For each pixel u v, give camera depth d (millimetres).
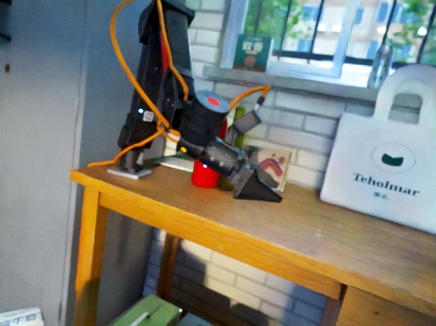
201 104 479
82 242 845
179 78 568
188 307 1394
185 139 517
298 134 1093
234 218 650
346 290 536
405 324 503
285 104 1100
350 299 535
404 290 481
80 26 858
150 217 742
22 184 1053
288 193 936
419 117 880
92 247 831
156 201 667
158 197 691
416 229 812
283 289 1185
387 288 489
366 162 850
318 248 576
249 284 1245
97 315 1196
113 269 1215
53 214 1002
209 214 646
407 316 500
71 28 873
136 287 1406
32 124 994
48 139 970
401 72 787
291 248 555
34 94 973
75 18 863
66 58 895
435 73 755
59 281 1029
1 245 1149
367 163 849
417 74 772
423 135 781
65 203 971
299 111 1085
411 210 812
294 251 548
